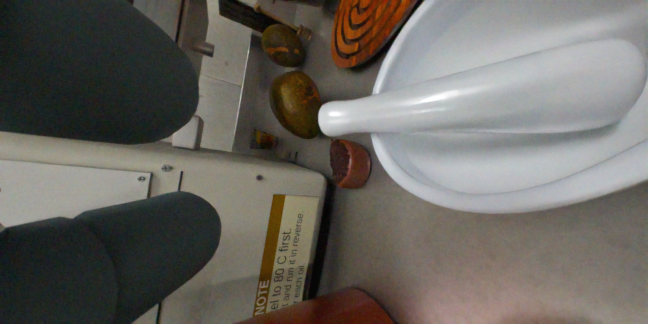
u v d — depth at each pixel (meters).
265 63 0.490
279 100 0.245
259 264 0.180
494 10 0.088
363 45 0.194
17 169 0.109
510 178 0.080
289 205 0.188
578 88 0.054
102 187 0.126
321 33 0.333
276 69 0.504
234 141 0.472
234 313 0.173
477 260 0.099
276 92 0.246
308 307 0.139
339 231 0.204
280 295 0.191
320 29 0.340
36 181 0.113
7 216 0.109
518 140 0.084
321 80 0.303
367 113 0.092
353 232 0.185
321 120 0.106
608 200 0.069
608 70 0.051
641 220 0.063
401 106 0.082
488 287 0.093
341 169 0.168
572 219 0.075
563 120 0.059
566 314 0.073
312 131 0.263
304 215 0.196
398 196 0.146
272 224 0.181
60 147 0.119
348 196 0.200
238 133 0.474
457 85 0.071
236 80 0.481
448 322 0.106
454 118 0.073
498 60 0.094
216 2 0.449
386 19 0.169
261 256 0.180
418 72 0.115
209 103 0.458
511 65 0.063
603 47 0.053
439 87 0.074
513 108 0.062
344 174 0.165
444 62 0.110
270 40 0.367
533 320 0.079
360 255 0.172
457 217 0.109
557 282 0.076
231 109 0.481
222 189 0.160
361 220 0.177
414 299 0.124
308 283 0.208
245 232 0.172
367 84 0.200
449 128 0.077
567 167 0.067
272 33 0.365
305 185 0.195
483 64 0.099
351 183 0.170
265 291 0.183
